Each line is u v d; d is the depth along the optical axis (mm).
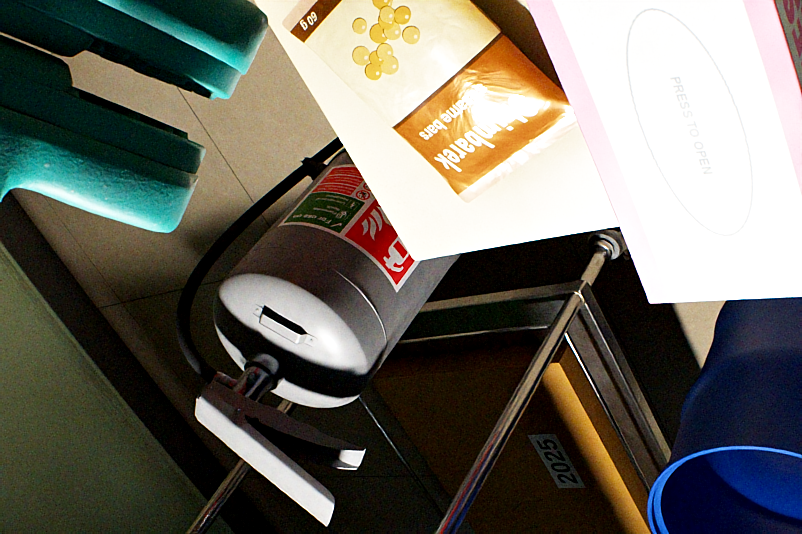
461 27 561
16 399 2248
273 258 1110
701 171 508
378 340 1142
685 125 492
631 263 1652
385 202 731
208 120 1816
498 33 566
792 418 1122
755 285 544
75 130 94
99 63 1820
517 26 582
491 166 639
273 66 1661
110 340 2463
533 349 1497
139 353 2501
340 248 1128
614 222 658
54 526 2310
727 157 495
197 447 2664
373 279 1135
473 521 1824
